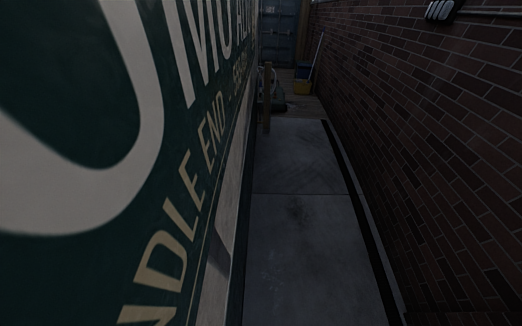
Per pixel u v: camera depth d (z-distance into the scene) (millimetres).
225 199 498
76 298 67
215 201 357
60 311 60
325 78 2976
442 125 871
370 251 1330
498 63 582
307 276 1212
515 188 536
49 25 54
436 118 910
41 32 51
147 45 116
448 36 791
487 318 550
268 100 2094
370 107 1645
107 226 90
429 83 945
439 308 788
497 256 574
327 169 2016
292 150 2241
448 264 781
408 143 1147
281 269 1254
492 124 619
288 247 1380
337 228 1493
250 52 992
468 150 725
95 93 79
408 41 1084
